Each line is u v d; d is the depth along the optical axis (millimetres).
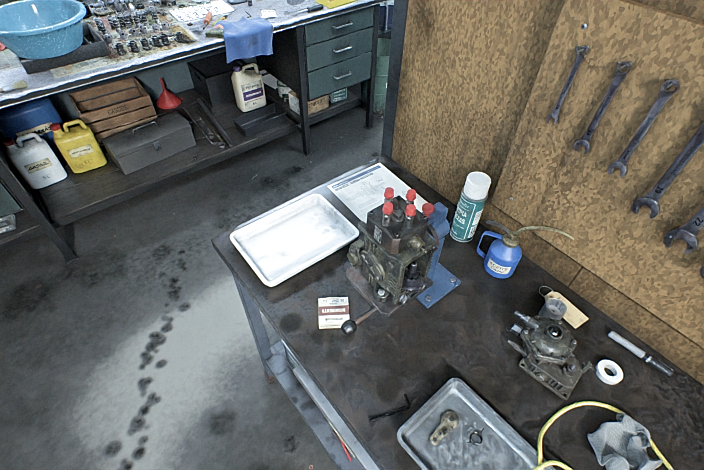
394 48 1125
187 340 1868
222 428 1618
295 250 1090
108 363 1788
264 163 2744
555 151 846
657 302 823
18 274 2096
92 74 1683
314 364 880
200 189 2557
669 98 637
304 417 1460
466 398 833
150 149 2342
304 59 2328
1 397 1681
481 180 993
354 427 796
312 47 2310
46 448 1557
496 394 845
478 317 967
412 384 855
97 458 1538
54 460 1531
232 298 2024
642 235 784
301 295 998
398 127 1267
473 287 1024
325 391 844
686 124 647
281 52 2505
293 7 2216
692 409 832
